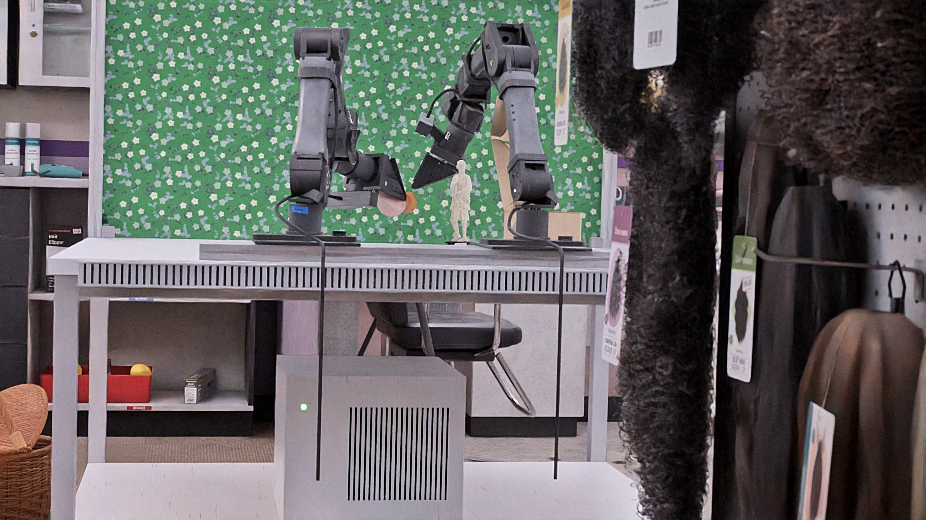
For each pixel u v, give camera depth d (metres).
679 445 1.612
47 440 3.715
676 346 1.606
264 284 2.666
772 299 1.392
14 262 5.194
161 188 3.639
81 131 5.628
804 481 1.287
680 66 1.416
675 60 1.425
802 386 1.322
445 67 3.739
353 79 3.703
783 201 1.407
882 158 1.163
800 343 1.374
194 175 3.650
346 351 3.972
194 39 3.635
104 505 3.130
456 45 3.741
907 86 1.124
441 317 4.679
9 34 5.351
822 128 1.208
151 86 3.624
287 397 2.924
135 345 5.687
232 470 3.550
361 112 3.710
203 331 5.728
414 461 2.971
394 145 3.727
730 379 1.700
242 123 3.663
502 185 3.293
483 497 3.319
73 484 2.667
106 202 3.619
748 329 1.475
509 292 2.738
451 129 3.216
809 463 1.273
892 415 1.186
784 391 1.381
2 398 3.522
